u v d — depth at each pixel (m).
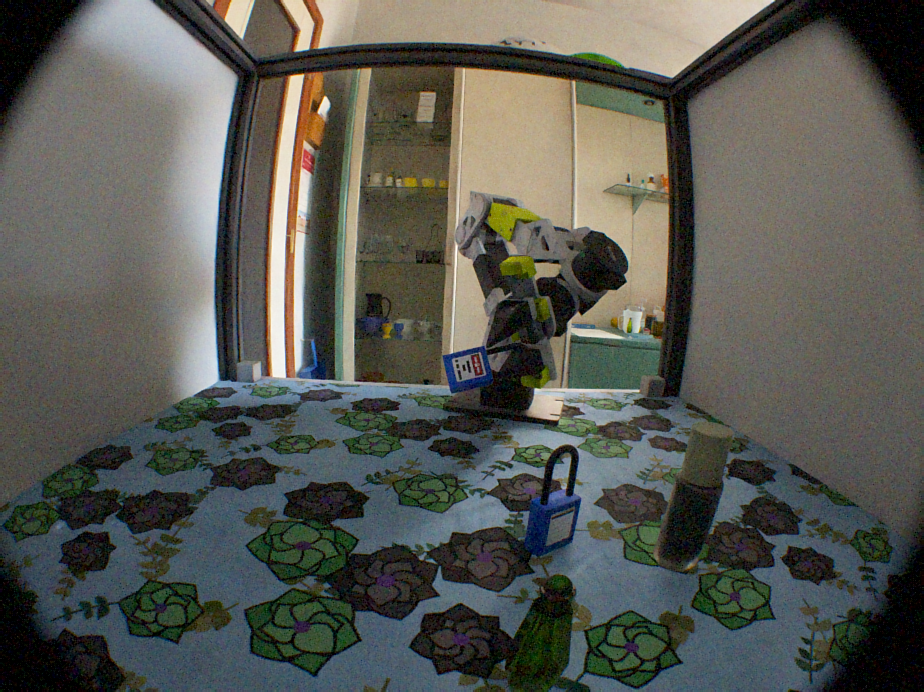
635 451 0.478
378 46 0.600
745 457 0.432
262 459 0.411
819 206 0.341
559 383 1.853
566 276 0.470
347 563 0.261
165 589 0.187
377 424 0.553
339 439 0.490
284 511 0.317
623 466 0.436
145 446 0.387
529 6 1.876
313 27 1.299
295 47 1.192
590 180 2.082
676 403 0.687
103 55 0.244
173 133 0.454
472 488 0.389
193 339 0.604
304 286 1.750
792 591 0.182
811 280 0.375
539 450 0.486
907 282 0.207
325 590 0.228
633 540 0.291
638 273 2.182
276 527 0.292
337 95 1.859
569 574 0.256
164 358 0.518
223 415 0.528
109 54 0.253
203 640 0.157
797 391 0.402
